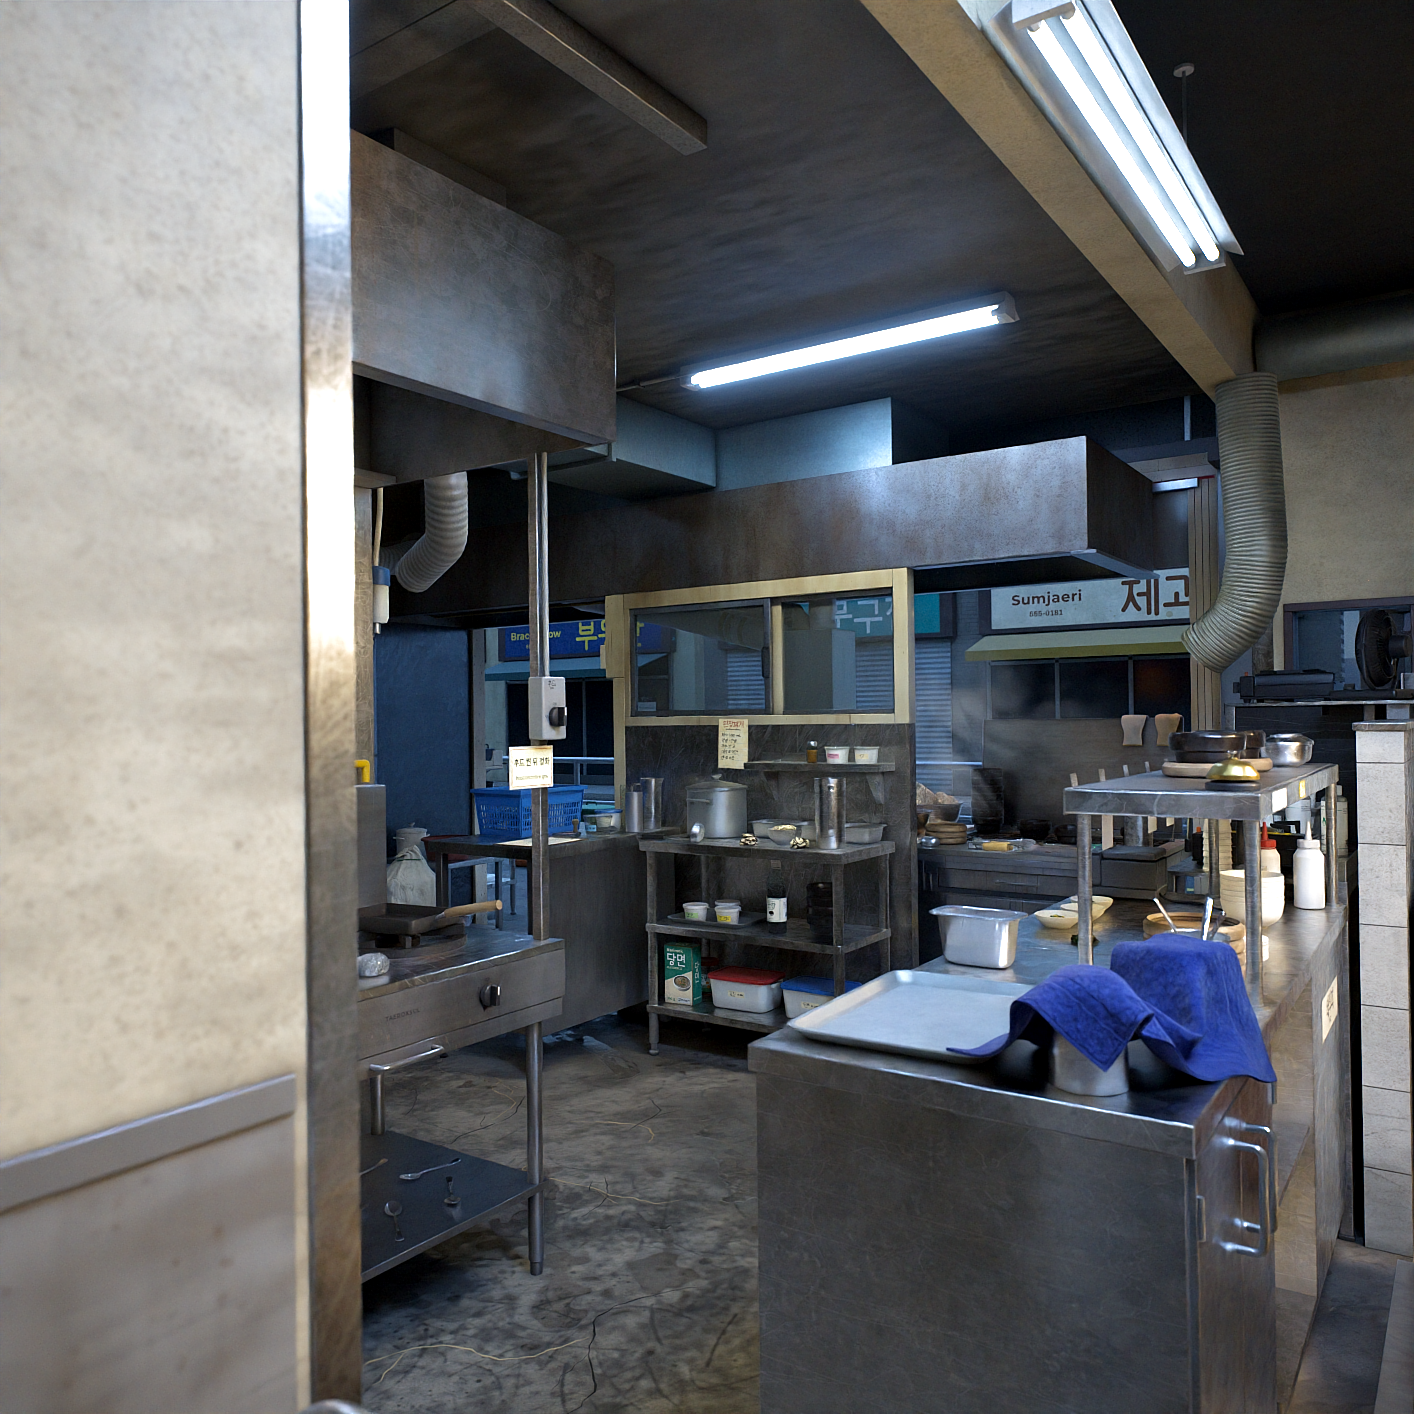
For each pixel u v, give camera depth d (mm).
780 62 2210
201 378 687
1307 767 2587
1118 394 4544
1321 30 2393
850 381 4321
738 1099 3917
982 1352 1454
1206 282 3264
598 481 4851
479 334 2270
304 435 745
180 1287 665
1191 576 4641
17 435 600
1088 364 4149
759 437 4870
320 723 750
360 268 2030
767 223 2929
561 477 4761
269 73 730
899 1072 1518
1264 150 2902
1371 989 2772
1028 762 5098
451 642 6894
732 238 3018
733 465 4948
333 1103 754
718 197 2780
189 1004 675
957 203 2829
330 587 759
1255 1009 1803
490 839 4467
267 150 728
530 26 1988
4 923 591
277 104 734
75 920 621
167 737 666
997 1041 1556
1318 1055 2353
